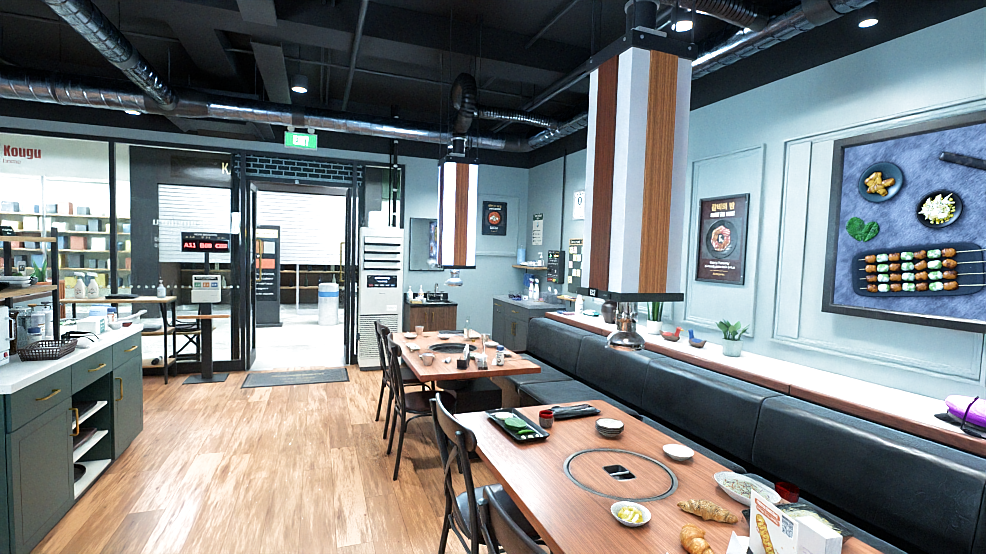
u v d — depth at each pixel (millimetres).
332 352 6558
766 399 2314
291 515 2584
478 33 3629
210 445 3434
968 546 1531
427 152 6044
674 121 1491
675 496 1507
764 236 3089
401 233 5647
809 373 2643
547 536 1293
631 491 1533
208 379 5035
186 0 2930
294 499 2748
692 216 3671
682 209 1538
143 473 2985
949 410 1886
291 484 2919
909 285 2262
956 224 2094
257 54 3597
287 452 3366
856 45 2559
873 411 2018
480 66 3479
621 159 1474
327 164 5821
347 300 5848
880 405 2087
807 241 2815
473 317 6427
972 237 2041
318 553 2272
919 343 2279
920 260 2221
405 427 3046
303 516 2579
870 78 2493
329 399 4557
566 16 3456
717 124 3462
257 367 5634
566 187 5570
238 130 4919
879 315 2370
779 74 2994
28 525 2042
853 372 2563
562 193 5559
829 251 2608
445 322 5806
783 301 2941
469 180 3506
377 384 5107
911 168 2258
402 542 2381
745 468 2445
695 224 3657
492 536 1177
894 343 2380
